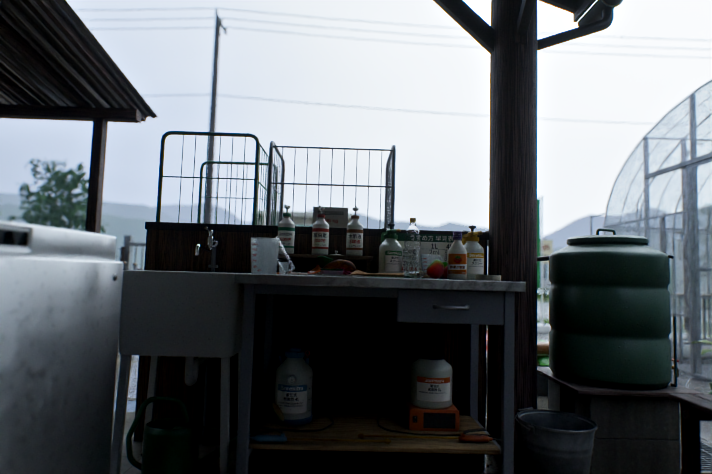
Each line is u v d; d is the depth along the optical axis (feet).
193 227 8.181
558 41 9.139
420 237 8.214
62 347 4.749
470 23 8.443
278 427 6.898
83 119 14.521
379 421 7.324
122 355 6.404
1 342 4.107
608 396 6.869
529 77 8.104
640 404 6.868
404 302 6.220
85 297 5.069
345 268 7.509
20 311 4.274
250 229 8.194
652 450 6.823
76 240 5.059
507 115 8.064
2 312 4.113
